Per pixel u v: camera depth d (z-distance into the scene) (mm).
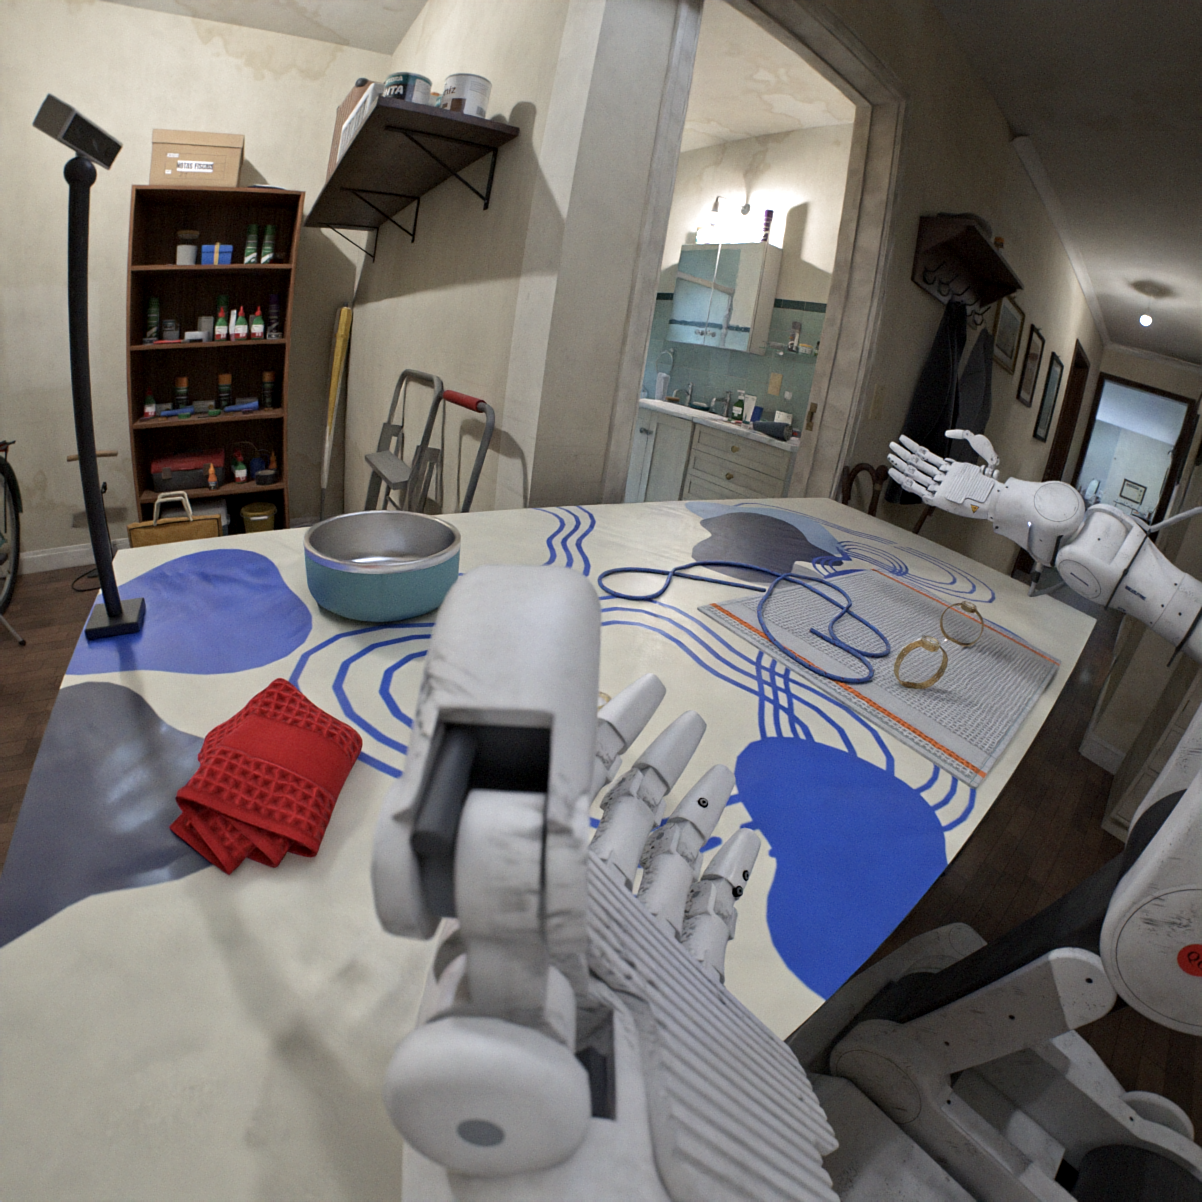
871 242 1364
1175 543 1658
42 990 142
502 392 1099
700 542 916
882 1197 340
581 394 1024
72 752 272
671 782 163
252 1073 152
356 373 2304
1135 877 273
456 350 1282
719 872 153
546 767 52
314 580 502
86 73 1145
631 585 708
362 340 2176
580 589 64
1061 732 1958
